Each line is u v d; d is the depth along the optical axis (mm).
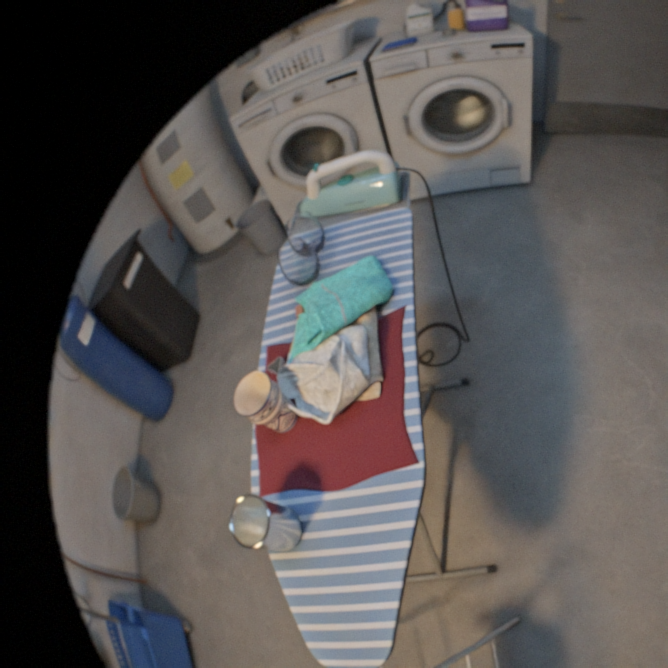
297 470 617
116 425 1308
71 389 838
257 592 1336
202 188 1412
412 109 1332
